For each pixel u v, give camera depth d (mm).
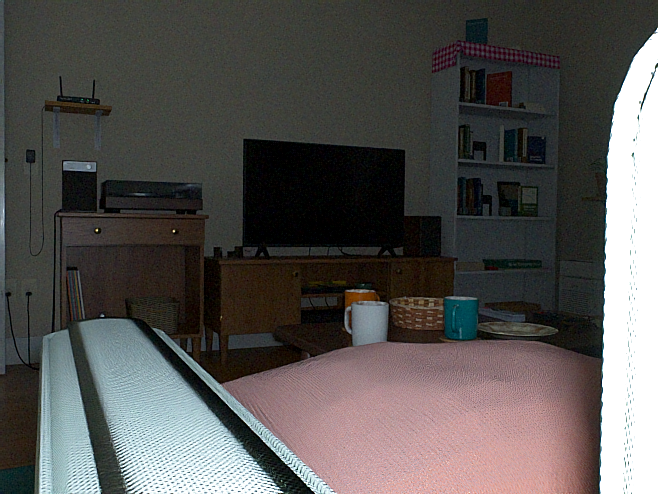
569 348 1445
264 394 579
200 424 307
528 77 4264
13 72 3016
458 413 423
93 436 291
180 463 257
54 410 377
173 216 2911
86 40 3145
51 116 3091
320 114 3680
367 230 3553
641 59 160
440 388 465
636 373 150
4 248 2792
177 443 280
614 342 158
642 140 148
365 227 3547
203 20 3381
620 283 157
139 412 325
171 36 3315
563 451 394
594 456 393
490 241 4178
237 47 3463
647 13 3561
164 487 233
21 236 3054
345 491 372
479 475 367
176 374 409
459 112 3991
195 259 3098
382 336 1358
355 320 1363
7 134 3014
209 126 3414
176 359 456
